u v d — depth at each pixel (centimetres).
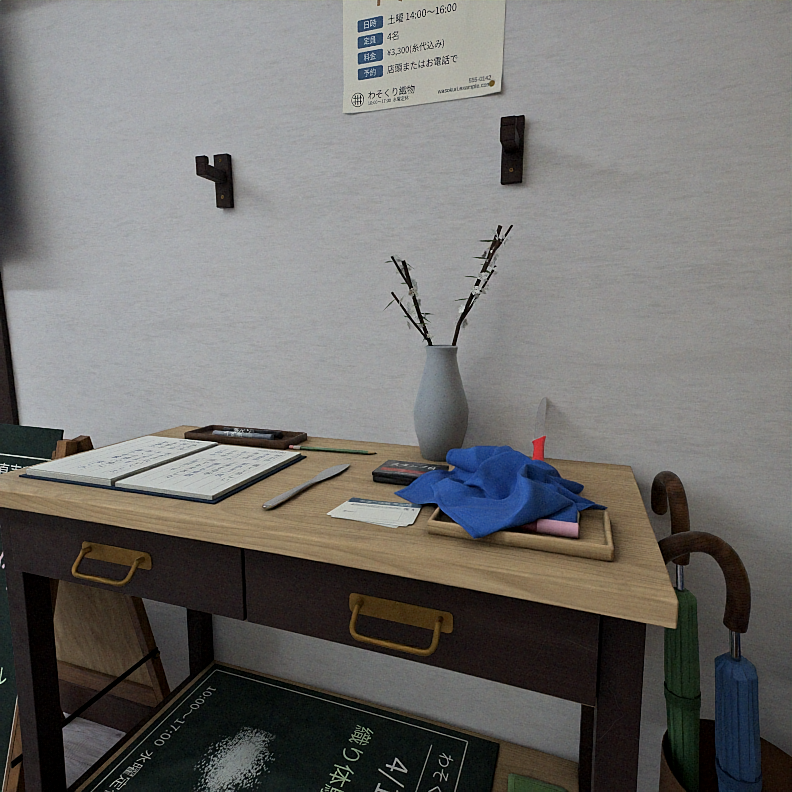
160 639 132.9
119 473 76.9
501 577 50.3
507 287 90.6
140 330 120.7
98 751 134.8
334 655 115.0
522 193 87.6
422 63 89.9
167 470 79.5
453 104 89.4
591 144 83.1
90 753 134.3
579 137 83.5
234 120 104.4
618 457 88.4
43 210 125.4
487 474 66.4
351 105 95.2
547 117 84.7
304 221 102.3
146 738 101.2
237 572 64.0
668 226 81.0
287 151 101.4
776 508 81.6
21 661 83.0
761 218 76.9
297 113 99.5
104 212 119.2
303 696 111.3
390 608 57.0
